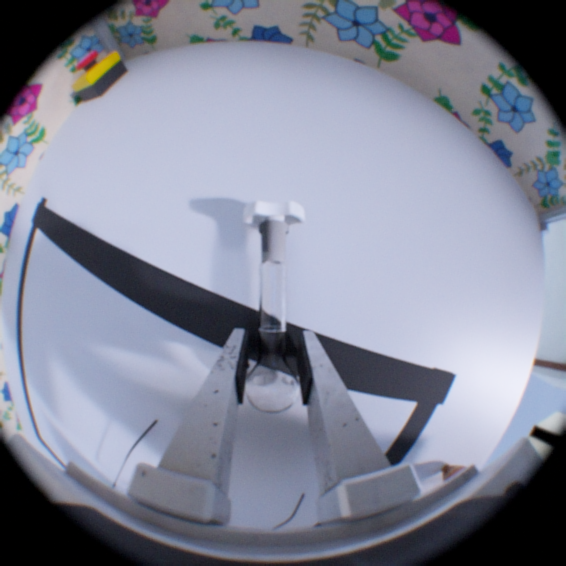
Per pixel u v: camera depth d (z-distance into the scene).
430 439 0.107
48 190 0.113
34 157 0.101
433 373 0.111
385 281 0.115
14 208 0.099
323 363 0.077
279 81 0.127
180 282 0.111
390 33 0.074
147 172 0.117
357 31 0.090
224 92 0.125
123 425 0.101
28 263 0.106
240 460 0.103
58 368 0.100
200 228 0.114
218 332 0.110
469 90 0.084
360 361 0.111
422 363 0.112
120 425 0.101
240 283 0.113
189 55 0.132
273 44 0.136
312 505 0.099
